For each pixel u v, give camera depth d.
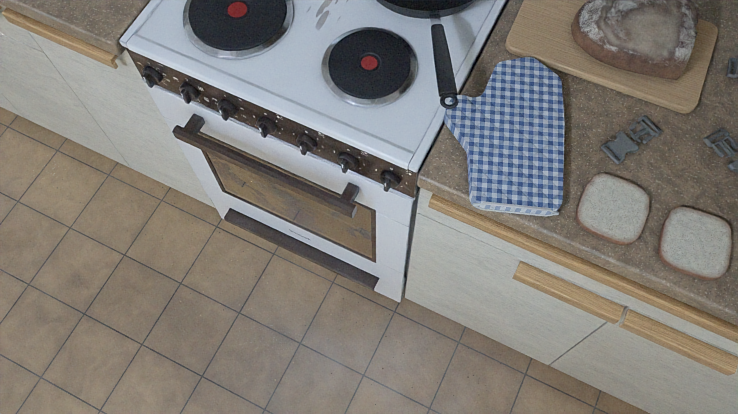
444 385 1.788
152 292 1.900
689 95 1.105
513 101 1.092
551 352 1.600
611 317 1.168
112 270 1.928
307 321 1.862
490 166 1.042
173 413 1.763
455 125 1.073
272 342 1.839
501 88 1.102
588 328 1.349
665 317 1.136
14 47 1.499
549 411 1.758
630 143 1.075
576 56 1.138
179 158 1.643
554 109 1.086
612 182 1.044
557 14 1.176
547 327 1.459
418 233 1.332
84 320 1.868
